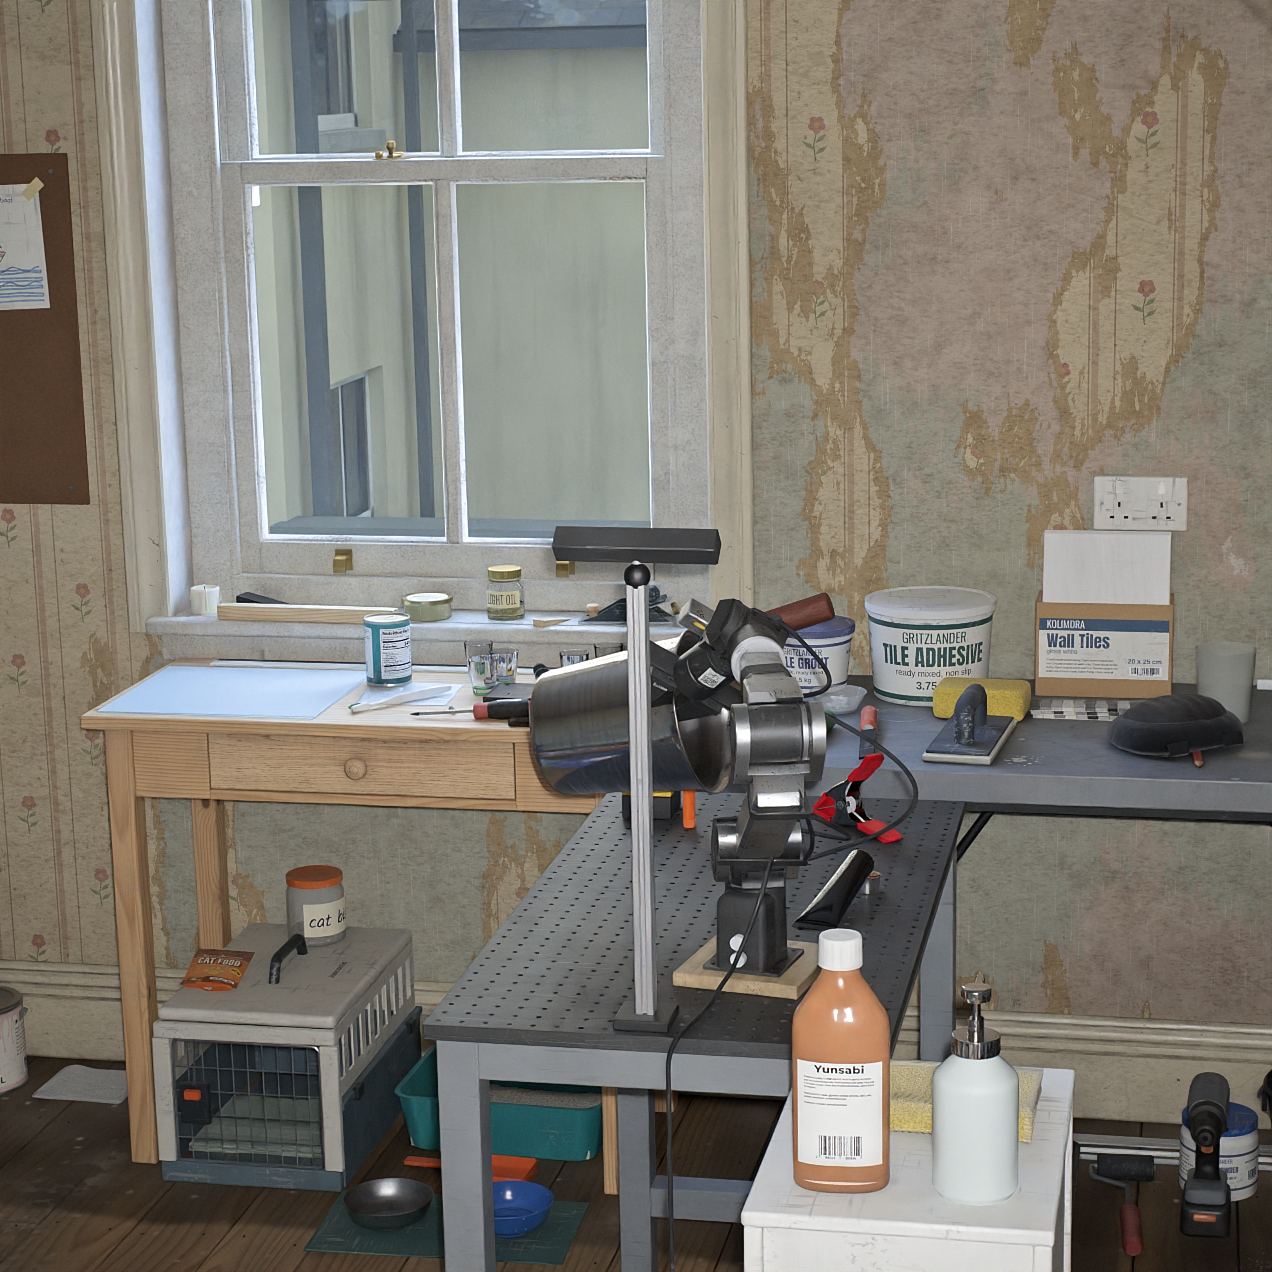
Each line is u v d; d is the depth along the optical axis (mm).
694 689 2999
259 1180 4361
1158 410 4307
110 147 4555
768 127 4339
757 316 4408
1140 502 4309
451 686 4442
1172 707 3923
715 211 4375
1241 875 4440
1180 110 4201
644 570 2713
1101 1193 4273
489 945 3082
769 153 4347
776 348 4413
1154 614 4229
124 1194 4348
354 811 4743
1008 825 4503
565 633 4552
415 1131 4490
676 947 3061
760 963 2910
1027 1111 2442
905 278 4345
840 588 4476
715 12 4307
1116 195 4249
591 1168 4411
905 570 4447
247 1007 4341
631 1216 3807
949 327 4347
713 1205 3778
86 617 4770
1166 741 3884
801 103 4320
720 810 3618
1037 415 4348
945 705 4143
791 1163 2412
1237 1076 4490
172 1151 4382
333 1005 4342
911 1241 2295
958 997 4586
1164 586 4290
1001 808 3908
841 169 4329
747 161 4345
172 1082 4360
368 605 4766
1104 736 4030
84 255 4626
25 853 4895
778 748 2670
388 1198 4267
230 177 4674
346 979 4465
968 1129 2297
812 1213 2306
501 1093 4646
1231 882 4446
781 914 2937
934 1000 3647
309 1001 4363
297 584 4786
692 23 4430
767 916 2906
